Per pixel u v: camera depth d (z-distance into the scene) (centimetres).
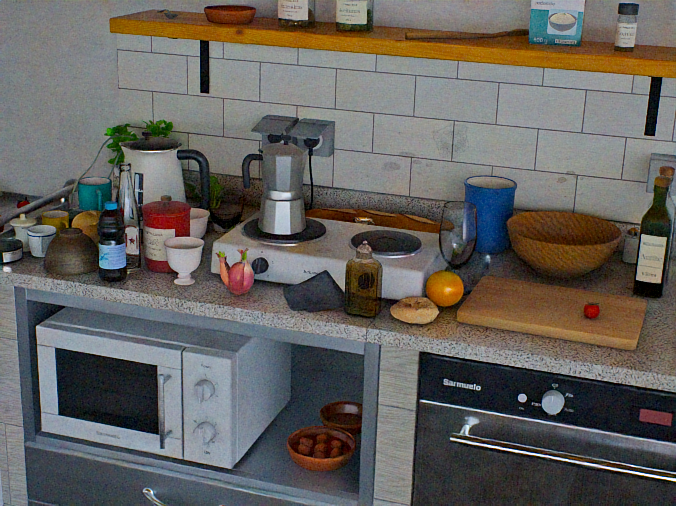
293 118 271.2
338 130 270.6
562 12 234.2
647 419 197.1
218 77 276.6
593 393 199.0
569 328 205.1
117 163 271.0
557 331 205.3
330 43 242.5
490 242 251.1
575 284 234.4
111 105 289.8
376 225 262.1
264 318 214.3
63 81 292.2
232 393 225.8
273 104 274.0
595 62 225.7
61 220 249.5
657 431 197.3
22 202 291.8
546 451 200.1
